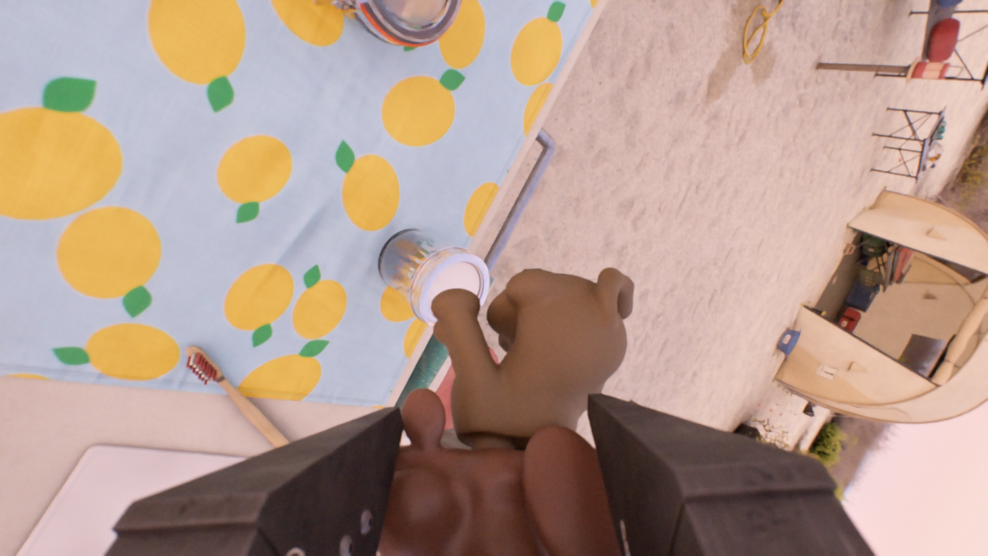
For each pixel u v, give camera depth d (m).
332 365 0.430
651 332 2.877
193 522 0.074
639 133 1.958
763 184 3.156
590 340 0.181
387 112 0.369
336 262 0.391
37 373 0.286
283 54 0.306
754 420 6.561
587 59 1.584
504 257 1.700
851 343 5.470
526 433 0.170
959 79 3.490
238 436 0.395
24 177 0.249
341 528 0.107
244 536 0.073
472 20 0.386
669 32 1.824
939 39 3.335
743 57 2.287
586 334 0.182
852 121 3.971
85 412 0.312
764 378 5.844
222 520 0.074
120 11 0.248
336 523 0.104
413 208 0.421
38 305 0.273
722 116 2.386
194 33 0.272
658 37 1.791
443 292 0.202
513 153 0.475
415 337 0.486
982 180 12.589
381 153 0.379
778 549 0.066
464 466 0.160
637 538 0.105
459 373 0.185
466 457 0.165
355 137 0.360
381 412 0.154
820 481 0.072
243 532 0.074
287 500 0.084
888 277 6.812
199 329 0.339
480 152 0.447
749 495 0.072
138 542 0.074
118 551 0.073
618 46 1.661
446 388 1.201
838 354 5.579
